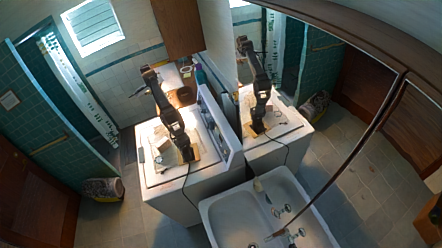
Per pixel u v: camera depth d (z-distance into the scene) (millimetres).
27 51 1364
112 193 1701
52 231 1282
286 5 229
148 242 1549
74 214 1705
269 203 912
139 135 1332
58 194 1573
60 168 1626
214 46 1129
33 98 1041
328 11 203
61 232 1387
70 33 1552
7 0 868
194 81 1700
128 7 1661
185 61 2093
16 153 1108
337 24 163
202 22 1170
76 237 1561
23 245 841
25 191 1123
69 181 1815
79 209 1830
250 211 1049
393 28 161
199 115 1380
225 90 1216
